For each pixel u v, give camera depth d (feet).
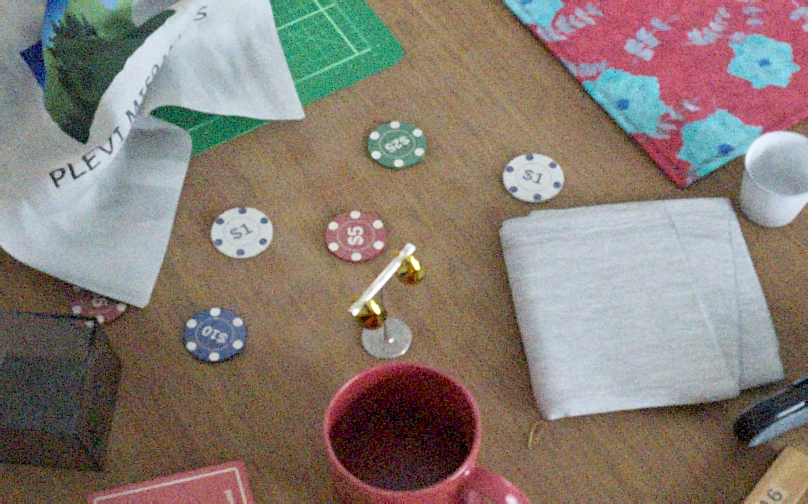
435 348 2.732
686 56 3.158
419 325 2.767
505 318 2.770
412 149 3.028
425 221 2.923
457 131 3.068
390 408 2.570
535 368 2.643
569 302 2.735
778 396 2.483
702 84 3.105
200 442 2.614
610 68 3.143
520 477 2.549
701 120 3.043
